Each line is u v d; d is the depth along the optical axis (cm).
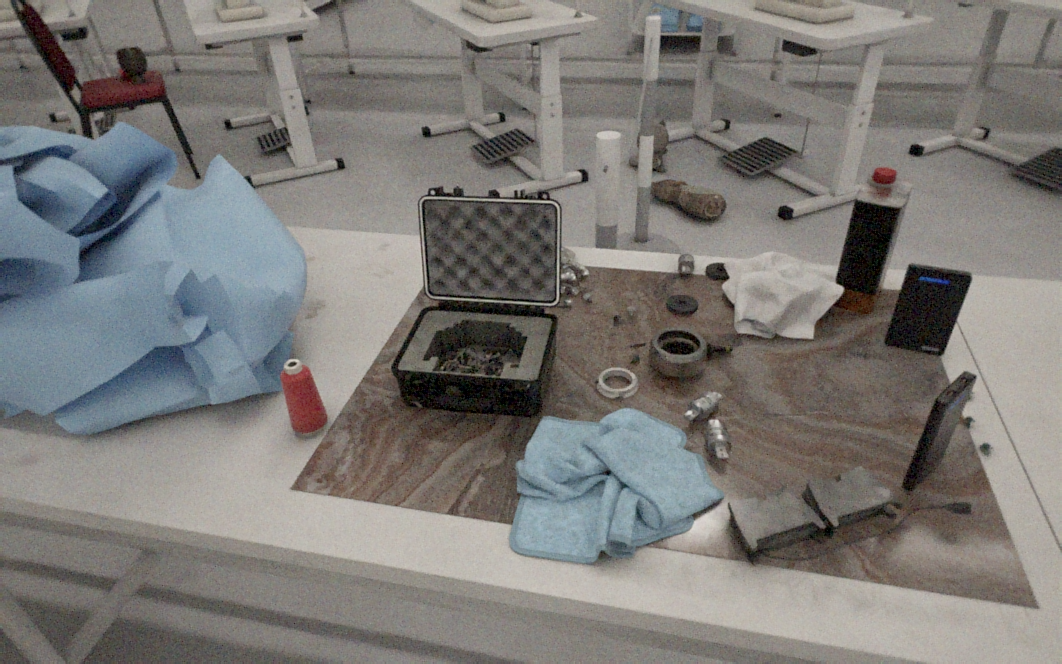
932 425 76.1
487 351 106.4
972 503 80.5
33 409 93.4
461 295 107.1
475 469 88.4
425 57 474.8
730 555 76.3
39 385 91.0
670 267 126.7
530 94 336.2
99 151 113.3
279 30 318.4
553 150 327.1
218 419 98.6
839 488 79.3
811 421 92.6
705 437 91.1
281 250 112.6
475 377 92.9
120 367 90.4
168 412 99.2
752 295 108.8
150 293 88.3
